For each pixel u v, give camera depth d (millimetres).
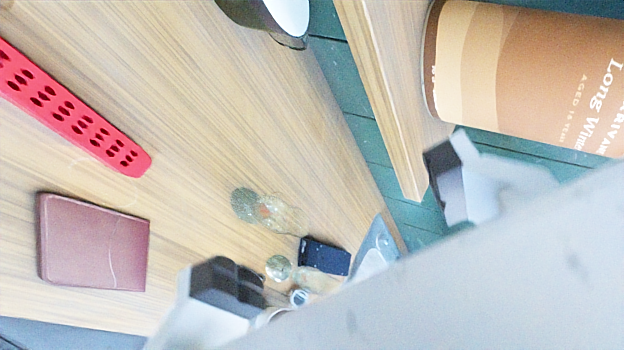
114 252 281
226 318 80
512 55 223
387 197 712
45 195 230
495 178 59
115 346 897
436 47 237
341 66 408
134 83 257
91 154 243
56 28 211
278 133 402
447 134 363
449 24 228
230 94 330
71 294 268
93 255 267
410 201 687
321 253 545
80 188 250
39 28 205
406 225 821
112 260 282
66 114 228
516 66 226
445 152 67
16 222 225
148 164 273
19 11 195
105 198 266
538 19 213
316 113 448
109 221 269
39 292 249
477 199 70
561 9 262
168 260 332
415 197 355
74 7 215
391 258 901
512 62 225
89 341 834
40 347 746
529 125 259
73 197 248
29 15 199
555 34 210
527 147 416
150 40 257
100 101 243
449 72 245
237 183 374
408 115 262
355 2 173
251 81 345
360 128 514
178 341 69
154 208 303
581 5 255
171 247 330
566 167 423
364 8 175
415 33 228
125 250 289
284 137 412
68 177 241
